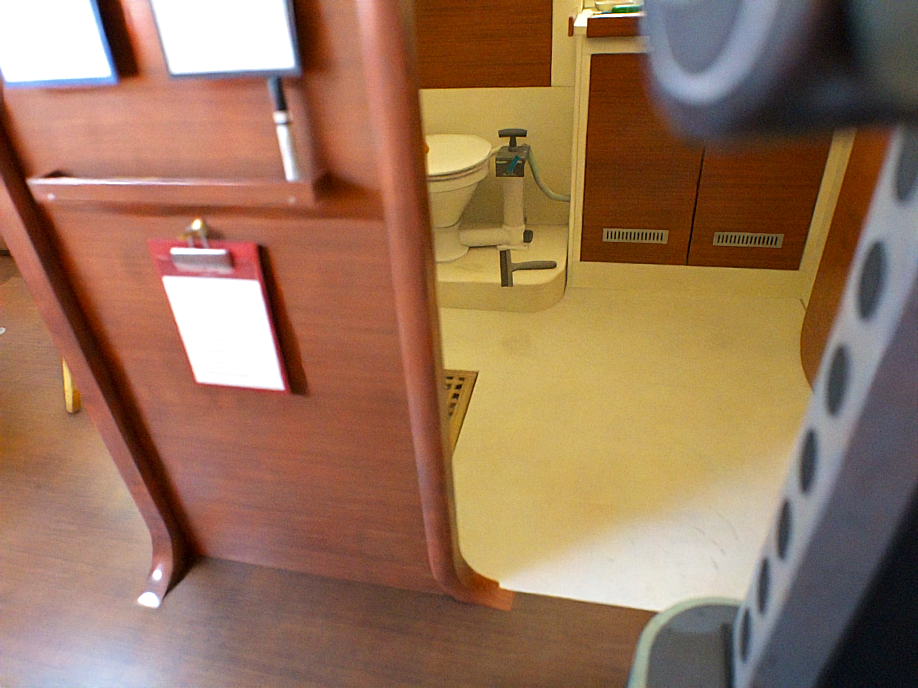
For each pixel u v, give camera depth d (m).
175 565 1.222
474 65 2.067
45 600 1.200
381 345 0.865
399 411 0.928
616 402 1.596
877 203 0.460
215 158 0.759
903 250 0.397
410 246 0.755
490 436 1.518
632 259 2.020
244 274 0.830
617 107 1.773
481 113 2.150
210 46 0.658
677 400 1.587
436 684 1.023
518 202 2.074
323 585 1.197
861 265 0.478
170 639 1.118
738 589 1.128
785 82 0.175
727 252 1.938
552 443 1.484
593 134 1.829
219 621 1.143
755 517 1.262
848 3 0.157
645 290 2.071
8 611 1.183
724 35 0.190
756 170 1.785
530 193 2.272
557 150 2.164
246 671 1.060
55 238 0.886
